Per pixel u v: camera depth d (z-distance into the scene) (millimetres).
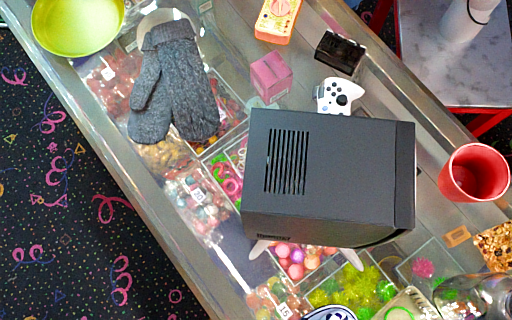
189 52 905
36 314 1726
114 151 895
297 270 1066
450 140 888
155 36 920
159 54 909
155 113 894
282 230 657
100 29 958
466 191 844
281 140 552
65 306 1732
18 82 2003
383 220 523
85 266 1773
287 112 562
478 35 1167
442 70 1141
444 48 1158
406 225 522
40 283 1758
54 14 971
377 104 1069
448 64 1145
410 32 1173
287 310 1201
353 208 527
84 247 1794
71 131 1933
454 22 1099
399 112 1005
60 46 949
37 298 1742
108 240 1800
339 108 857
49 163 1895
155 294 1739
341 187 534
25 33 973
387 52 937
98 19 965
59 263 1778
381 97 1032
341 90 865
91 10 972
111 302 1733
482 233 812
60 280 1760
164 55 903
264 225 625
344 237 661
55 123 1945
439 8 1192
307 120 559
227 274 1595
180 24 925
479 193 827
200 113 872
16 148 1916
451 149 900
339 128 555
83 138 1923
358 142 550
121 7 958
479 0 1000
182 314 1716
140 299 1734
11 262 1782
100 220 1823
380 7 1402
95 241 1800
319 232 636
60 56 957
